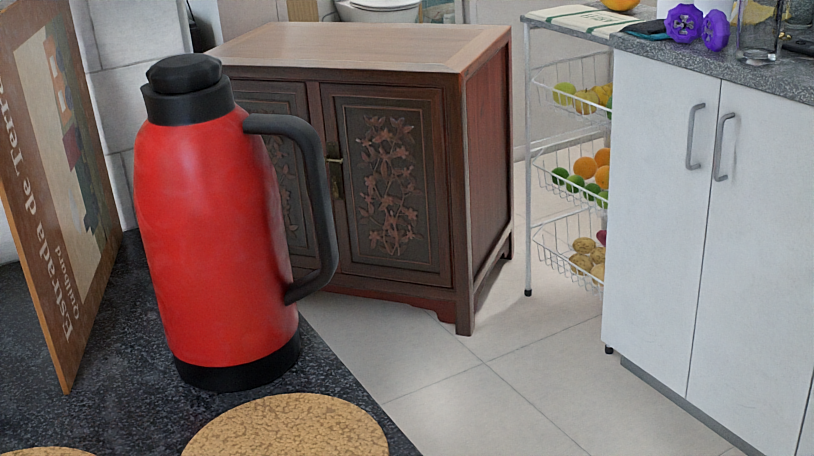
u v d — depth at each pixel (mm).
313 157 611
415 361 2212
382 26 2463
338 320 2422
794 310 1478
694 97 1559
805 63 1432
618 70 1731
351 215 2268
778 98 1384
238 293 637
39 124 699
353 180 2213
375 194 2204
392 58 2112
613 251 1920
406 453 600
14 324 799
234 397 673
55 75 763
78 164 809
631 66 1691
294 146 2233
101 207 879
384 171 2161
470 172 2158
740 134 1483
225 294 633
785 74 1378
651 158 1716
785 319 1503
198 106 592
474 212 2235
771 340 1549
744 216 1528
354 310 2467
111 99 917
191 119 593
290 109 2184
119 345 754
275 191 647
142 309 811
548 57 3321
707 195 1600
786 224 1443
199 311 638
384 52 2174
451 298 2261
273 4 2666
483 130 2235
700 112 1556
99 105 913
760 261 1522
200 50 2691
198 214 601
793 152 1387
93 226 837
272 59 2193
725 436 1836
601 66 3483
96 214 855
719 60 1476
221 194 602
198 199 598
